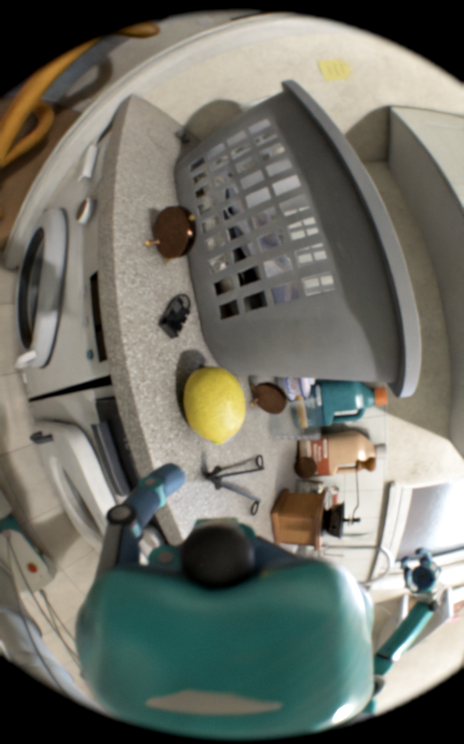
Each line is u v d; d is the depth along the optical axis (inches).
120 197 8.02
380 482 26.87
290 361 11.23
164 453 9.52
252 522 15.41
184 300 12.10
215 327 12.54
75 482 15.39
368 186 5.93
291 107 6.18
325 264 8.53
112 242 8.01
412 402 23.98
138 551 2.58
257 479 17.04
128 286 8.74
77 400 15.11
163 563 2.29
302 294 9.45
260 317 10.87
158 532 12.98
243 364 13.11
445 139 6.03
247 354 12.27
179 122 12.20
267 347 11.30
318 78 6.30
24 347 18.20
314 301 9.23
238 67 5.63
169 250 9.82
